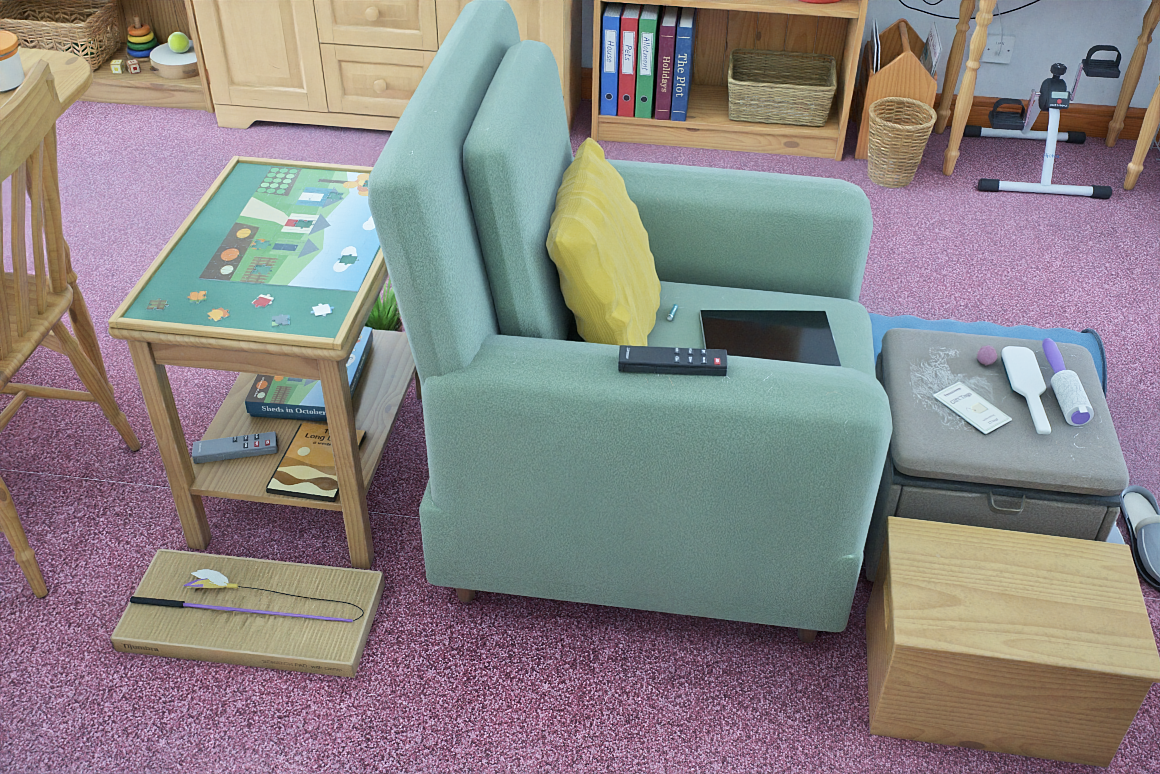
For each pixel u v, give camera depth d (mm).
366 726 2033
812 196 2278
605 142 3677
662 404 1818
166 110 3804
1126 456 2591
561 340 1921
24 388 2457
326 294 2055
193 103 3796
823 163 3592
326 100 3606
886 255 3201
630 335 2024
